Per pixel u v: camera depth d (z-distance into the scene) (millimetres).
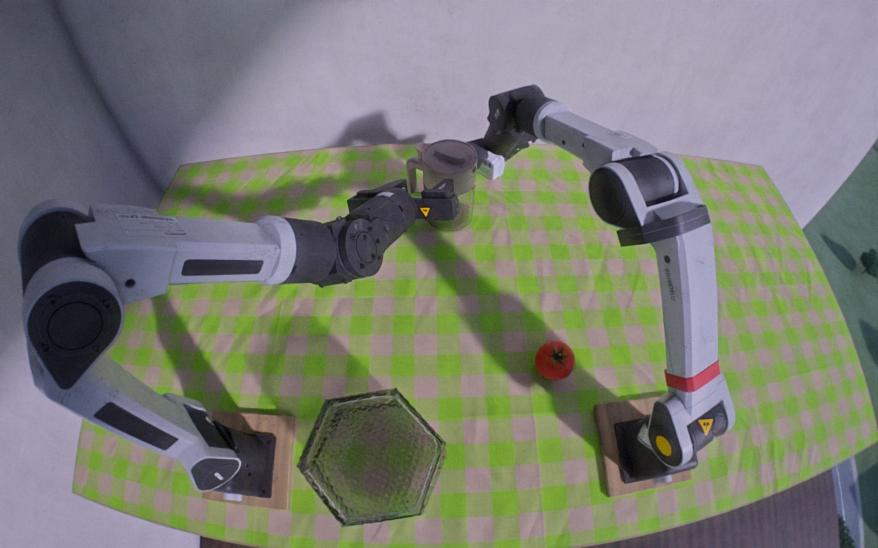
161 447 274
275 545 411
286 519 432
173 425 280
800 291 635
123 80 656
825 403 502
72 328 141
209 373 538
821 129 834
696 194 337
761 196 784
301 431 500
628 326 595
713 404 357
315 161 796
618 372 553
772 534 975
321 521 435
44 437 489
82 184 661
